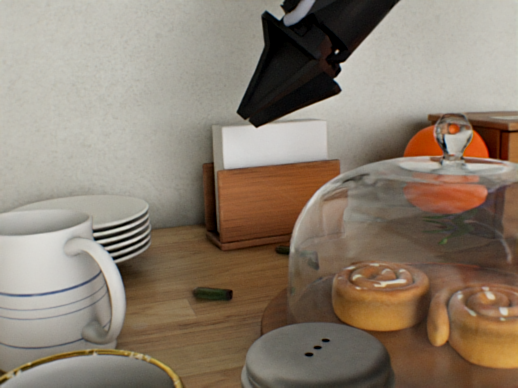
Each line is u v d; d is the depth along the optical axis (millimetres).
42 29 590
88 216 353
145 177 659
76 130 623
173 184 671
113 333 318
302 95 477
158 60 637
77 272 328
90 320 334
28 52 591
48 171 622
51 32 594
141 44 628
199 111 664
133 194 658
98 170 640
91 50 612
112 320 314
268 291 463
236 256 557
